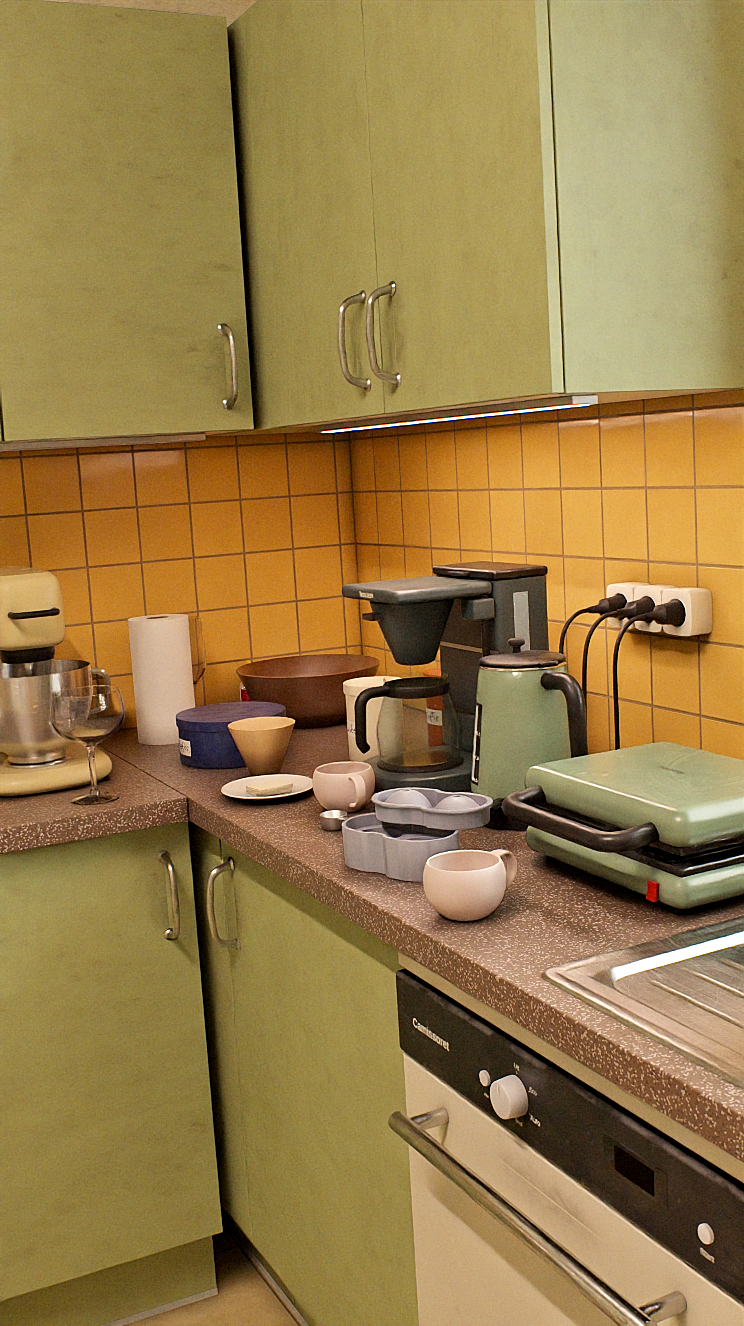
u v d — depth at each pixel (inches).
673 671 77.14
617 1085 46.55
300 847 69.39
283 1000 75.68
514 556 90.57
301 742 95.71
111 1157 83.48
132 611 103.75
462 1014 55.69
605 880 61.16
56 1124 81.61
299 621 110.24
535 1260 52.84
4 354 84.91
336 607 111.63
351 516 111.36
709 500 72.68
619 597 77.98
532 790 62.69
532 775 63.70
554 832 57.94
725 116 65.45
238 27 89.66
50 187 85.06
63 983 80.89
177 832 83.20
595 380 63.59
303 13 80.59
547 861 64.54
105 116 86.13
